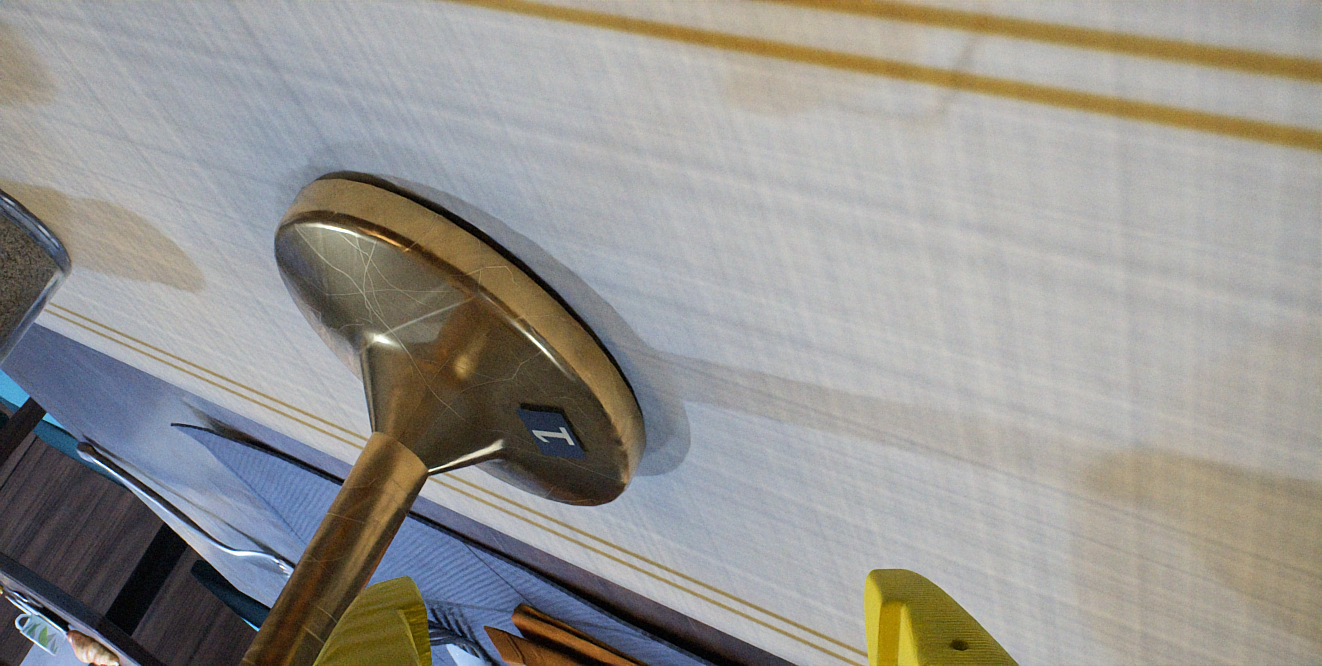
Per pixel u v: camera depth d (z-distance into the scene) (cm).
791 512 27.7
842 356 21.6
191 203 32.8
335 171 26.7
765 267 20.8
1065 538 22.3
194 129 29.0
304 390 40.4
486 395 26.9
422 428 27.3
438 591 52.0
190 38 25.5
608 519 34.3
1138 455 19.2
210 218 32.9
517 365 25.7
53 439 287.8
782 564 30.2
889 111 16.3
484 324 25.2
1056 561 23.1
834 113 16.9
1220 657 22.6
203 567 348.6
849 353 21.4
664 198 20.8
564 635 44.5
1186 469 18.9
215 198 31.7
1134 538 21.1
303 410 42.1
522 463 29.1
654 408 27.3
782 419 24.5
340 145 25.6
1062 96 14.6
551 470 28.9
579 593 41.9
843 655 32.6
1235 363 16.6
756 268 20.9
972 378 20.0
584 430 26.7
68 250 42.7
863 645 31.3
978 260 17.7
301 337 36.5
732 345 23.3
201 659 453.1
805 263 20.0
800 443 24.9
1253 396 16.9
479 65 20.6
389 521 27.2
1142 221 15.4
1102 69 14.0
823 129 17.3
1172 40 13.2
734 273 21.4
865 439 23.4
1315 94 12.8
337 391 38.6
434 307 25.6
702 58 17.5
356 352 28.7
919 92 15.7
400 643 11.4
